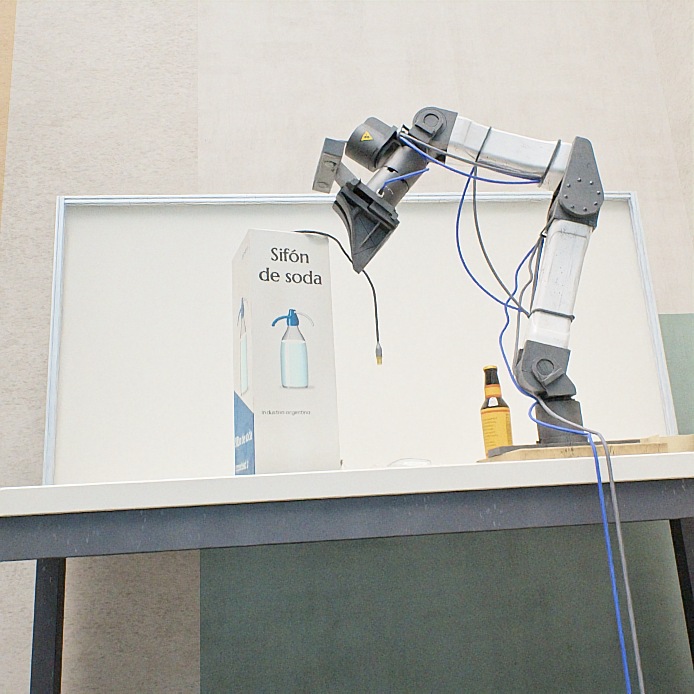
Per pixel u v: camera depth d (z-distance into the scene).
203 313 1.690
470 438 1.677
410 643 1.655
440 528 0.790
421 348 1.721
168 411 1.623
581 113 2.072
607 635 1.704
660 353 1.763
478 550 1.724
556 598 1.714
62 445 1.581
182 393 1.637
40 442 1.687
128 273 1.697
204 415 1.629
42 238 1.814
